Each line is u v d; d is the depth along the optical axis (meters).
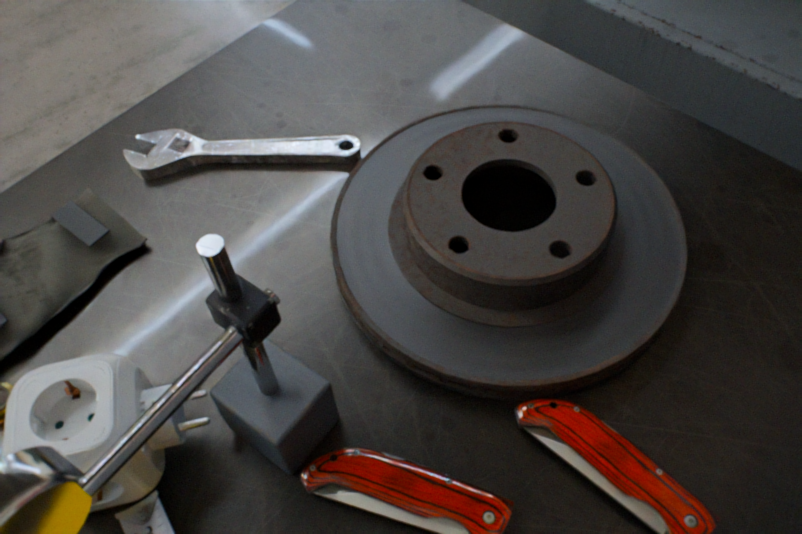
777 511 0.430
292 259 0.555
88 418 0.427
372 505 0.435
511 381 0.463
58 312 0.539
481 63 0.674
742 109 0.735
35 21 2.211
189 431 0.479
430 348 0.480
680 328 0.503
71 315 0.537
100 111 1.960
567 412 0.456
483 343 0.480
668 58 0.759
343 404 0.484
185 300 0.539
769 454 0.450
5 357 0.519
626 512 0.434
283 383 0.435
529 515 0.436
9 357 0.519
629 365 0.489
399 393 0.486
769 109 0.714
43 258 0.548
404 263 0.519
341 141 0.611
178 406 0.326
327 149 0.607
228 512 0.447
